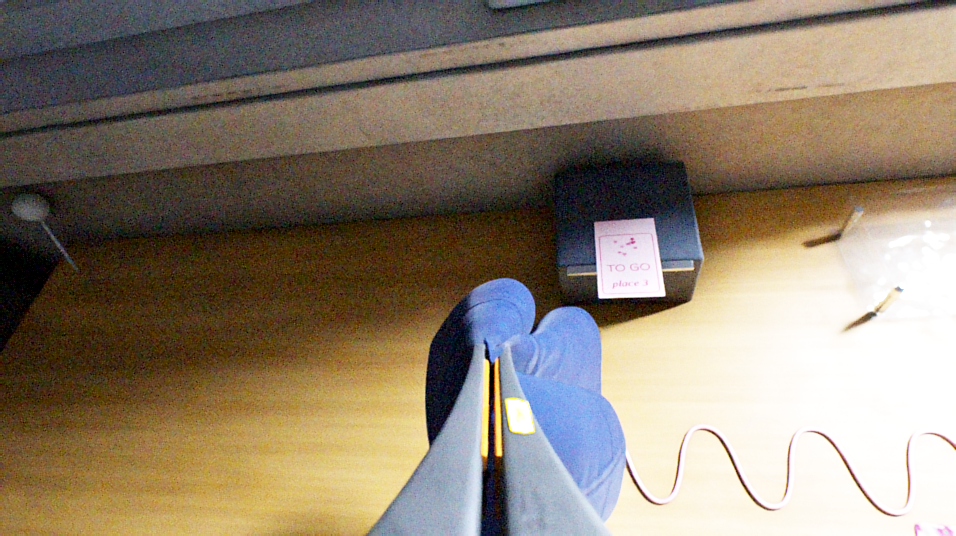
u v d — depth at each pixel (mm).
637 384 424
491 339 181
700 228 494
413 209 576
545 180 518
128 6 498
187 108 462
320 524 416
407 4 438
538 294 492
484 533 196
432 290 522
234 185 562
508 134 468
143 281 621
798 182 494
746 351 420
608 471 220
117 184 576
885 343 400
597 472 209
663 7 358
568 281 437
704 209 506
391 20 428
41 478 497
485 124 443
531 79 399
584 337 256
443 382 199
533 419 118
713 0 350
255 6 488
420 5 432
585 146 474
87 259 668
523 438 110
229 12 496
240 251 614
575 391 201
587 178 463
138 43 510
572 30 370
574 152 481
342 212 591
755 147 460
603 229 427
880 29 344
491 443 166
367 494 421
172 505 452
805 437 376
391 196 559
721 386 409
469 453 105
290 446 460
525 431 112
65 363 574
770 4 343
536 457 104
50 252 725
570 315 270
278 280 575
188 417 500
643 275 395
